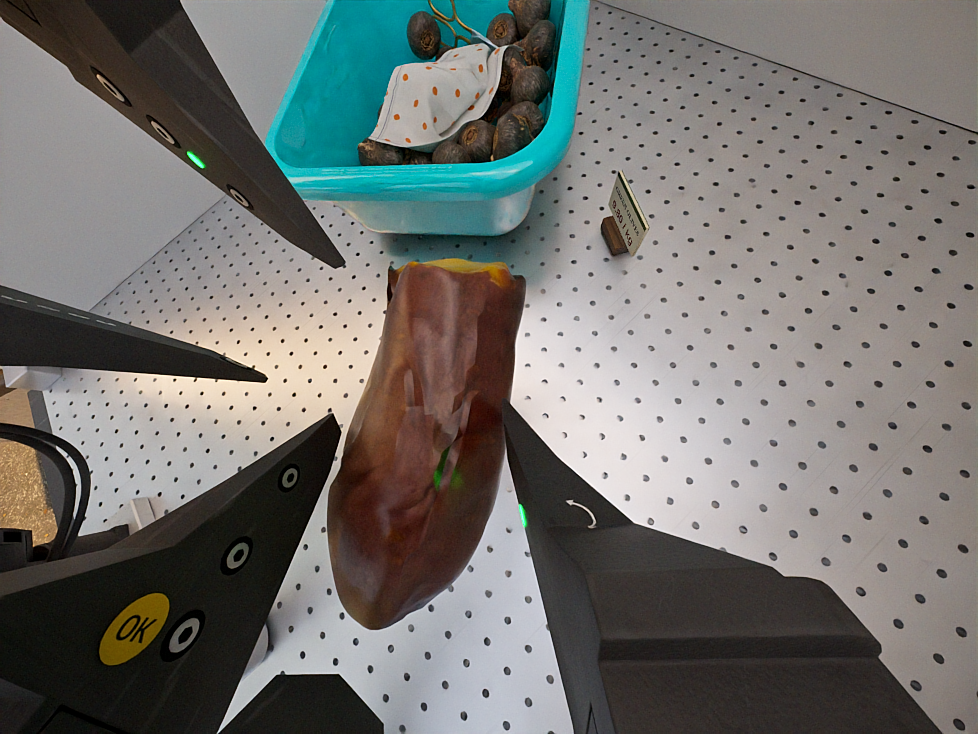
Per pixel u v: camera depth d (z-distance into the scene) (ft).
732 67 1.275
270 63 1.447
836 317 0.937
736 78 1.256
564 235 1.200
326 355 1.253
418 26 1.330
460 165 0.796
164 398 1.352
